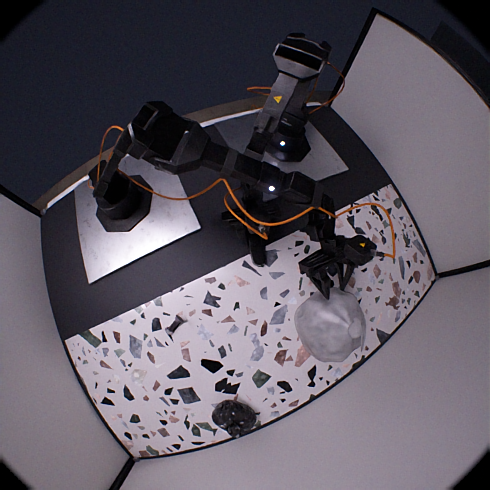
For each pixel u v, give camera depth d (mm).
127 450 354
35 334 330
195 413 431
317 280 402
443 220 509
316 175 633
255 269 551
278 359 492
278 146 622
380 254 257
